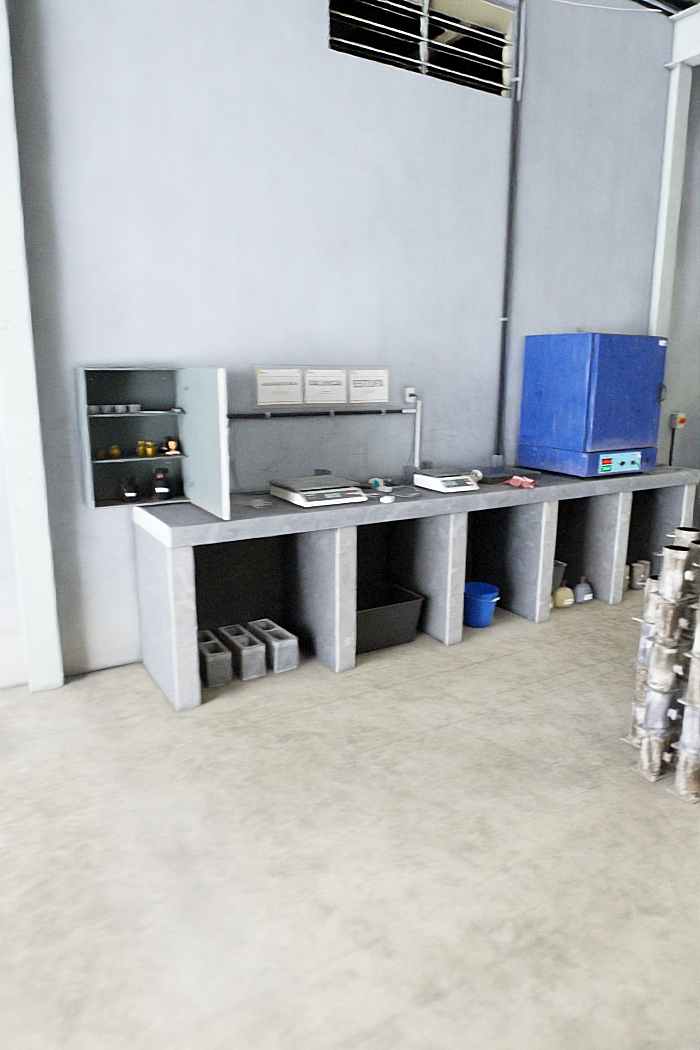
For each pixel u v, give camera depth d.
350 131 4.199
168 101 3.641
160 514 3.633
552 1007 1.912
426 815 2.754
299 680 3.945
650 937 2.153
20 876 2.391
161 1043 1.797
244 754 3.181
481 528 5.258
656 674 2.929
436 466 5.046
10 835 2.602
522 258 5.080
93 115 3.474
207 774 3.020
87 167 3.508
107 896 2.308
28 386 3.453
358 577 4.868
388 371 4.671
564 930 2.182
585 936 2.158
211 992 1.952
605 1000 1.933
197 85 3.699
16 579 3.723
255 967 2.038
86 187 3.524
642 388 4.940
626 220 5.556
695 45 5.296
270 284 4.132
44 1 3.266
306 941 2.135
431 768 3.082
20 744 3.238
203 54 3.682
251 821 2.708
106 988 1.958
